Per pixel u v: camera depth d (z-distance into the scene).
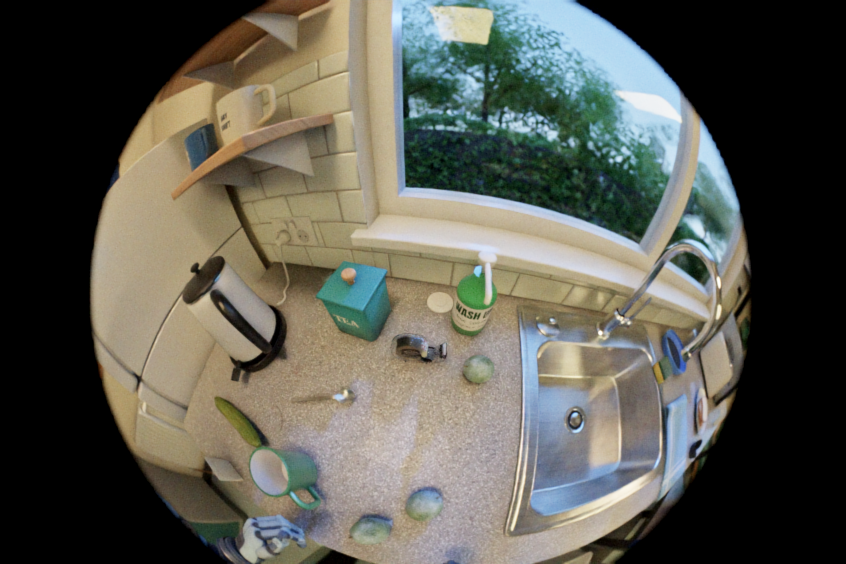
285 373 0.339
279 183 0.345
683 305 0.263
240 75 0.113
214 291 0.213
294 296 0.474
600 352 0.382
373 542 0.123
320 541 0.123
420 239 0.386
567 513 0.138
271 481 0.161
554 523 0.131
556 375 0.491
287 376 0.335
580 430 0.369
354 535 0.127
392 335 0.407
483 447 0.263
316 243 0.458
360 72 0.195
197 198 0.248
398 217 0.447
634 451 0.222
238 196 0.384
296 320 0.425
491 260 0.283
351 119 0.240
